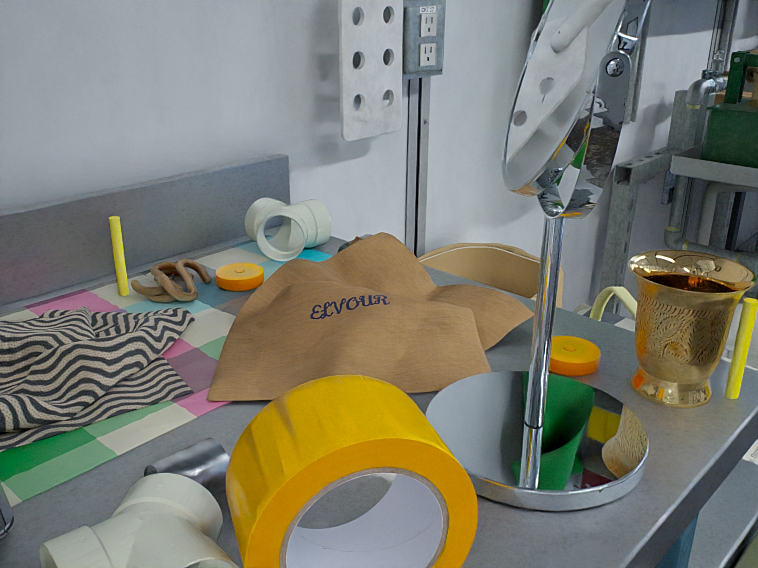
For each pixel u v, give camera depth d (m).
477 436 0.506
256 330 0.671
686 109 1.767
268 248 0.864
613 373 0.619
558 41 0.443
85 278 0.795
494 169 1.369
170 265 0.799
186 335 0.672
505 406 0.542
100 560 0.345
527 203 1.487
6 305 0.739
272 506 0.326
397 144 1.152
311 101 1.001
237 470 0.365
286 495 0.326
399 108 1.038
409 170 1.185
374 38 0.969
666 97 1.850
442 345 0.626
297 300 0.674
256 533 0.328
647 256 0.595
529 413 0.514
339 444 0.329
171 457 0.450
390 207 1.179
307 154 1.020
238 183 0.911
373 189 1.138
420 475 0.347
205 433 0.534
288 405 0.366
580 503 0.456
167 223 0.852
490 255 1.298
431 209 1.259
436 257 1.259
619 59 0.345
